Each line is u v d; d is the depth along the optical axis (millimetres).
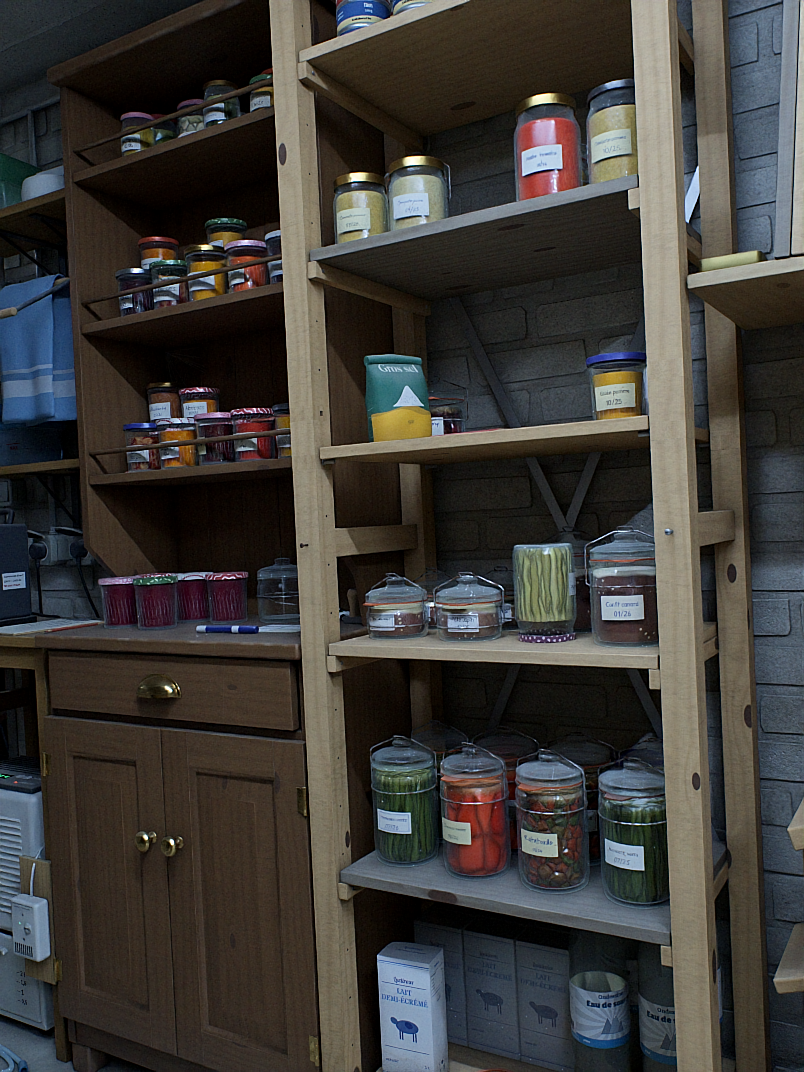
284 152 1434
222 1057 1576
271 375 1916
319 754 1445
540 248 1411
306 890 1469
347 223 1431
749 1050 1443
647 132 1149
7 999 1976
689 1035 1166
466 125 1693
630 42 1405
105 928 1715
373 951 1608
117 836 1688
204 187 1920
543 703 1660
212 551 2018
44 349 1937
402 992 1467
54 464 2068
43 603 2351
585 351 1597
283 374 1900
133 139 1807
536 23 1337
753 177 1446
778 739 1463
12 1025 1993
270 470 1662
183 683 1592
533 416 1653
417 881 1385
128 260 1977
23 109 2277
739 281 1123
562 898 1300
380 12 1436
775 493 1451
